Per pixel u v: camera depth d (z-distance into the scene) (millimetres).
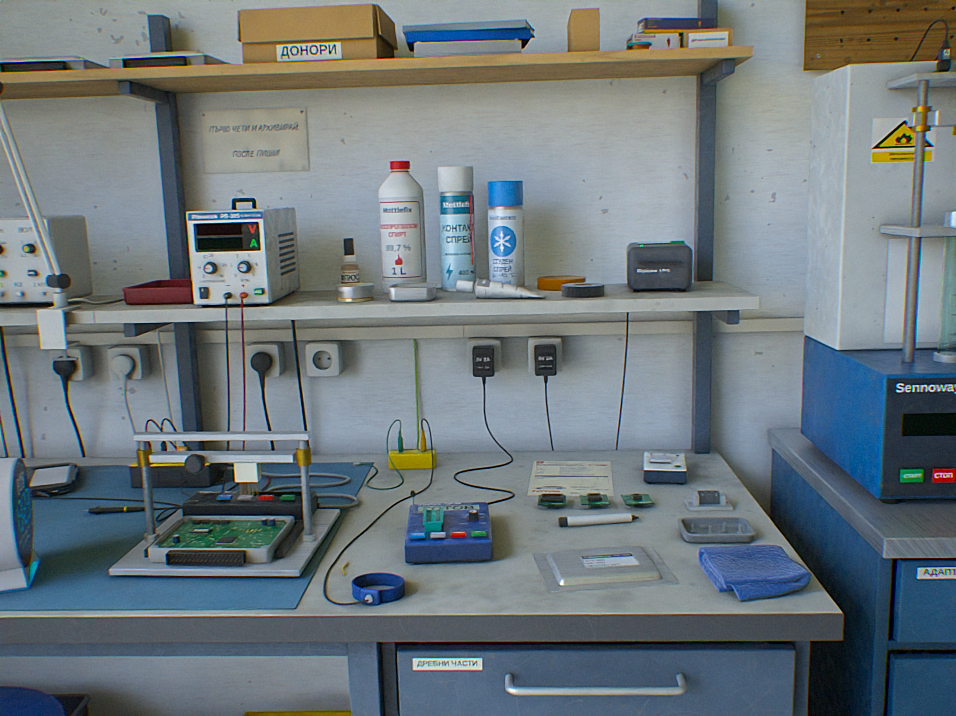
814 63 1720
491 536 1324
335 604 1190
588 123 1776
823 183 1581
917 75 1344
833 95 1523
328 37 1540
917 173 1374
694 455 1809
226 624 1166
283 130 1804
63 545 1418
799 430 1819
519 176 1800
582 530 1425
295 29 1543
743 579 1180
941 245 1492
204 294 1532
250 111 1800
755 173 1778
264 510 1439
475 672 1204
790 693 1188
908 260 1400
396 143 1800
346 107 1792
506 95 1774
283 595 1216
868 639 1345
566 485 1643
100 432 1933
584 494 1592
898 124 1463
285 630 1164
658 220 1802
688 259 1567
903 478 1351
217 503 1445
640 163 1784
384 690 1236
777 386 1848
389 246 1670
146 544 1371
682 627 1138
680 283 1575
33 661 2034
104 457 1915
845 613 1440
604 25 1743
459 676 1206
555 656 1195
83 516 1548
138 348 1845
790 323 1807
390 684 1234
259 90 1771
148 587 1254
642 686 1196
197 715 2038
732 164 1777
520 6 1744
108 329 1893
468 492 1623
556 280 1659
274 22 1545
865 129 1467
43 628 1179
